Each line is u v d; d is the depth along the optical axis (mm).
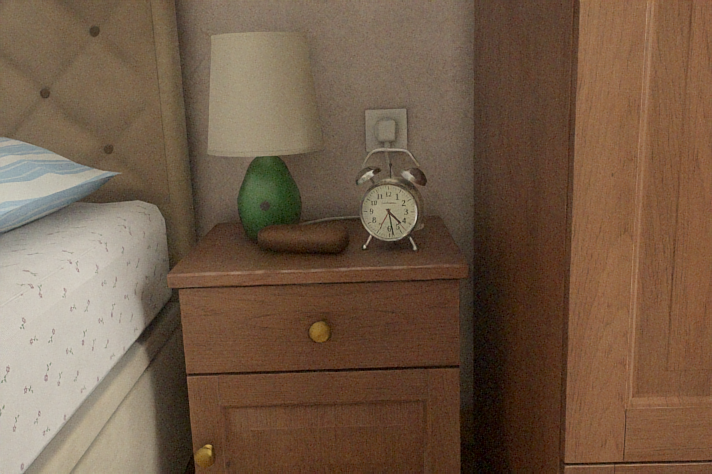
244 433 1149
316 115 1247
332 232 1150
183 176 1374
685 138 763
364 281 1077
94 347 957
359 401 1133
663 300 805
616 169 769
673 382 829
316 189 1456
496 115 1176
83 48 1309
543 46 868
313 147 1226
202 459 1119
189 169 1399
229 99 1182
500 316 1199
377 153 1439
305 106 1212
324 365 1118
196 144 1437
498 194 1180
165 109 1337
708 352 817
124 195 1365
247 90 1170
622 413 833
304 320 1102
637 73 747
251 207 1253
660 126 765
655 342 818
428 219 1409
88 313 940
